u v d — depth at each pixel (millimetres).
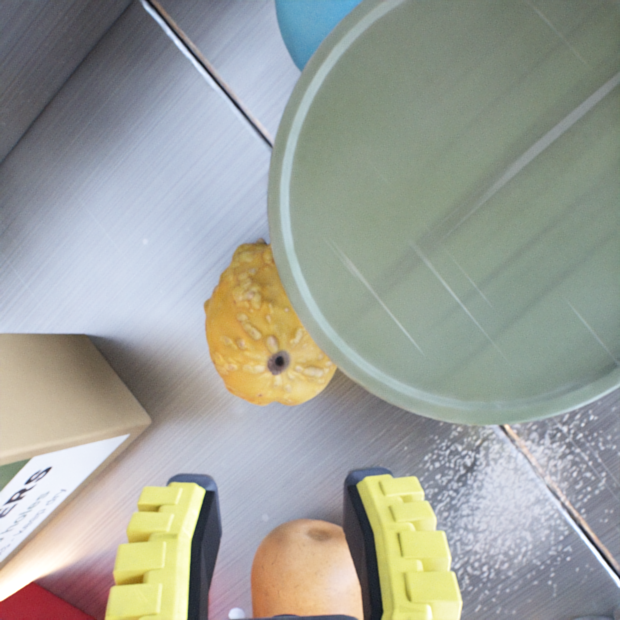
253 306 269
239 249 293
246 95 325
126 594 150
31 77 330
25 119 351
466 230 202
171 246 349
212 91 330
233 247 340
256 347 272
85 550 394
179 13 327
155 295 356
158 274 353
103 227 357
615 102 185
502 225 199
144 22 333
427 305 209
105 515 386
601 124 187
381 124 203
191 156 338
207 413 359
